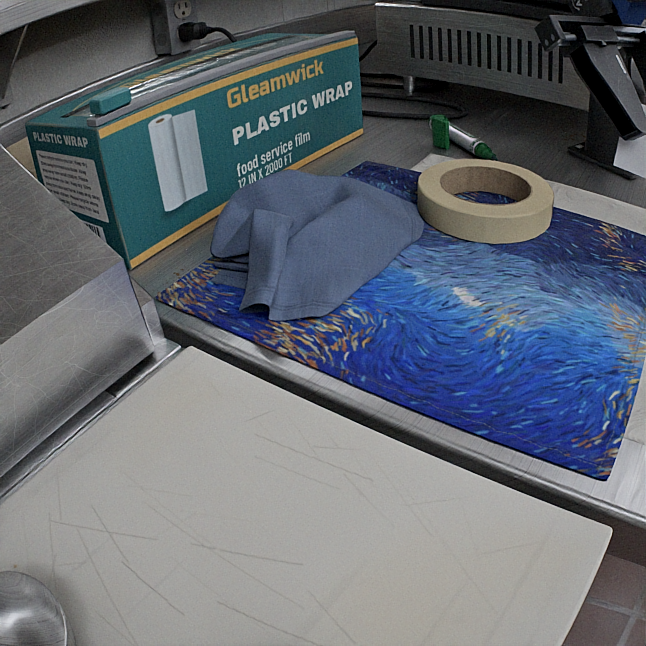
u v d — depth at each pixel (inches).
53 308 10.84
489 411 11.49
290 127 20.81
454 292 14.86
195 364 12.35
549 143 23.56
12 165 12.89
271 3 35.64
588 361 12.34
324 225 15.39
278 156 20.85
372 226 16.07
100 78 27.43
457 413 11.54
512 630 7.01
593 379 11.86
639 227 17.24
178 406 11.36
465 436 11.09
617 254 15.87
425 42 27.30
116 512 9.30
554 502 9.94
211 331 14.39
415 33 27.29
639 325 13.15
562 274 15.19
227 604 7.85
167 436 10.73
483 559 8.12
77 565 8.37
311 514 9.15
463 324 13.79
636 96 12.97
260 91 18.84
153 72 19.64
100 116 14.32
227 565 8.43
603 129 20.52
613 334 12.98
